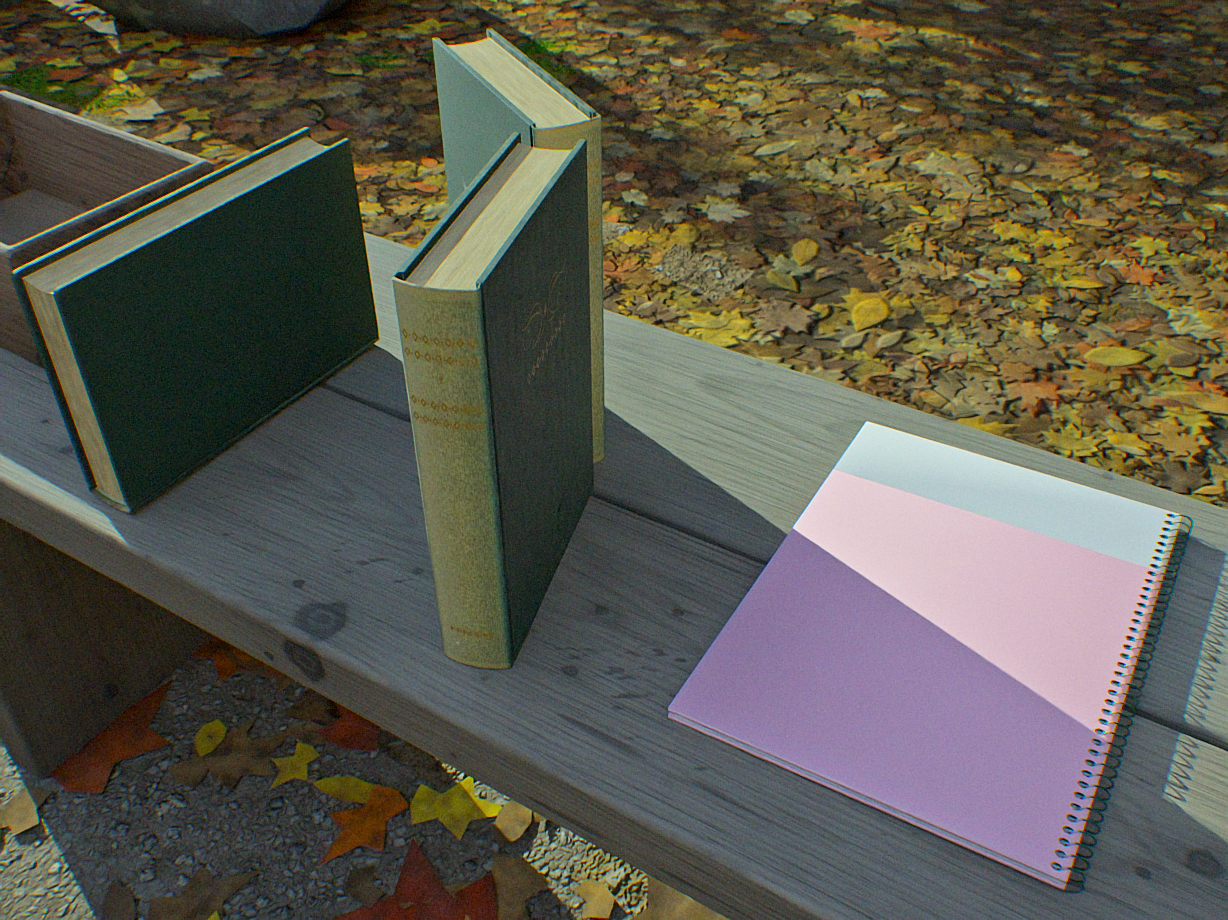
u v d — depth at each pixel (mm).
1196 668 555
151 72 2420
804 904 464
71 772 1058
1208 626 576
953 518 628
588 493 652
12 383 750
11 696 992
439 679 554
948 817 483
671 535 631
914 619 571
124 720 1104
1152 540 611
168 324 622
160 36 2589
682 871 498
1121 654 552
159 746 1076
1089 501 637
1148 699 541
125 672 1096
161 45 2541
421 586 603
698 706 532
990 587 587
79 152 884
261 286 670
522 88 593
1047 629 564
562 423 575
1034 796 490
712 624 580
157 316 614
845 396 730
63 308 564
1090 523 623
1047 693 533
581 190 540
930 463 666
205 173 806
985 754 507
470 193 494
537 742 525
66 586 1003
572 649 568
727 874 480
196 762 1065
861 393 732
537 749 522
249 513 649
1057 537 615
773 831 488
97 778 1051
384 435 703
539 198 489
